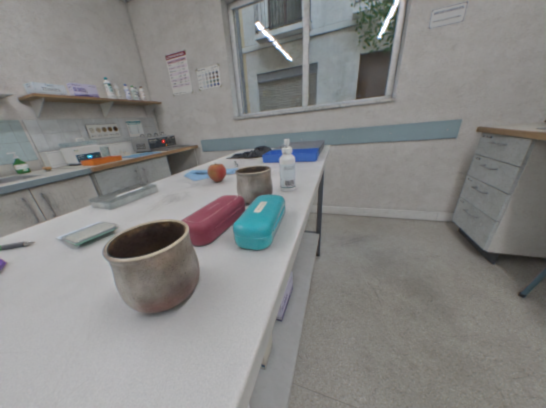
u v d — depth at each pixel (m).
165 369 0.176
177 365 0.178
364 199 2.252
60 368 0.185
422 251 1.652
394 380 0.887
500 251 1.400
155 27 2.335
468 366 0.907
